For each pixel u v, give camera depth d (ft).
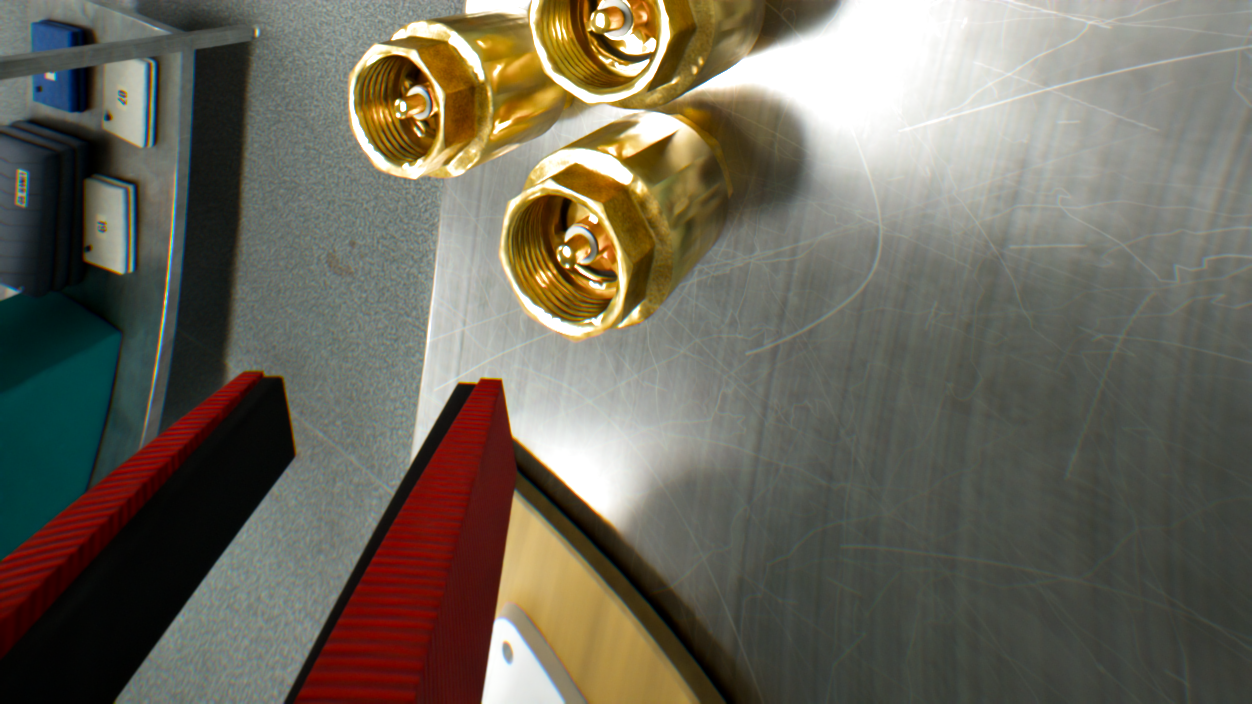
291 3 5.727
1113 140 0.557
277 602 6.358
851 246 0.664
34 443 5.905
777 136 0.689
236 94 6.232
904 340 0.650
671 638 0.800
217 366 6.725
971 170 0.606
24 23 7.927
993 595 0.645
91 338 6.050
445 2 4.873
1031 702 0.647
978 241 0.610
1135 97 0.548
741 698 0.776
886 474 0.673
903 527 0.672
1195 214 0.543
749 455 0.741
